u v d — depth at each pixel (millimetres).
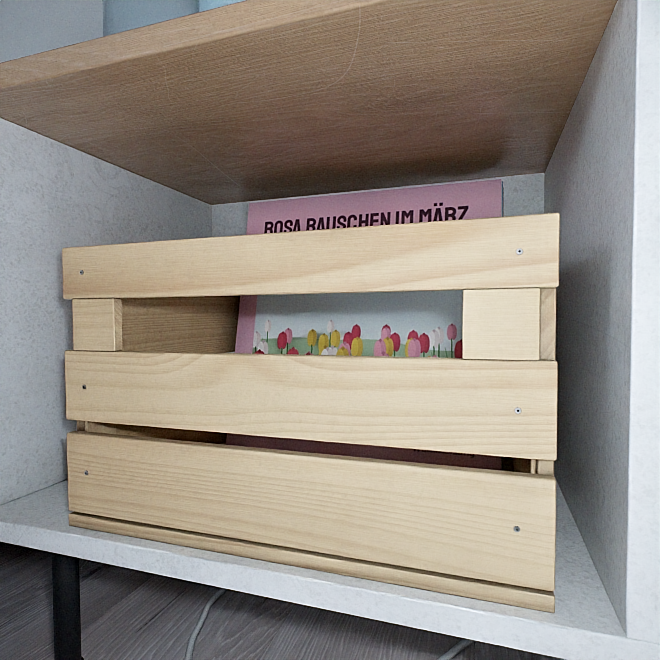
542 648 248
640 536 231
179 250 324
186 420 327
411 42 299
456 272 265
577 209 365
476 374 263
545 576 255
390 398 280
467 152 498
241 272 309
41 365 444
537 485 255
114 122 417
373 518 286
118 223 537
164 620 494
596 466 298
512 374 257
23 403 427
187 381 326
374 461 286
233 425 315
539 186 571
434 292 512
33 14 881
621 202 248
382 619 276
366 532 288
